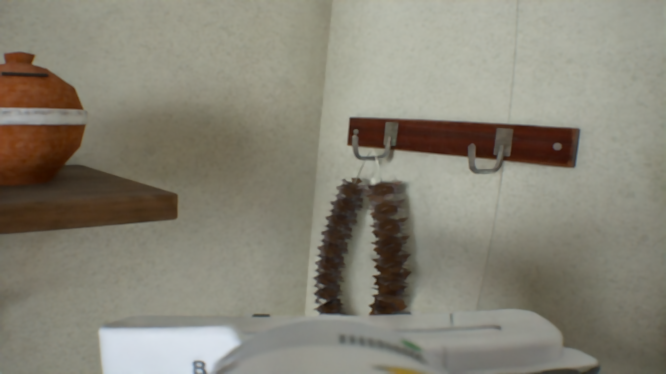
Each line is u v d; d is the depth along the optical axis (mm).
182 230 520
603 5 366
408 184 534
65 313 441
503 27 436
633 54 356
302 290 662
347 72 583
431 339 183
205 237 542
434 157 507
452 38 477
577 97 396
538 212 432
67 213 243
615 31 364
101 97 429
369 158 508
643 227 365
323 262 555
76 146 301
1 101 248
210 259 552
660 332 354
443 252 508
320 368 94
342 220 540
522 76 431
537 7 410
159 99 470
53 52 387
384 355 110
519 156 427
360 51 566
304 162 618
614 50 367
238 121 540
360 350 111
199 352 172
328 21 594
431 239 518
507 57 438
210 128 518
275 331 139
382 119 535
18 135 256
